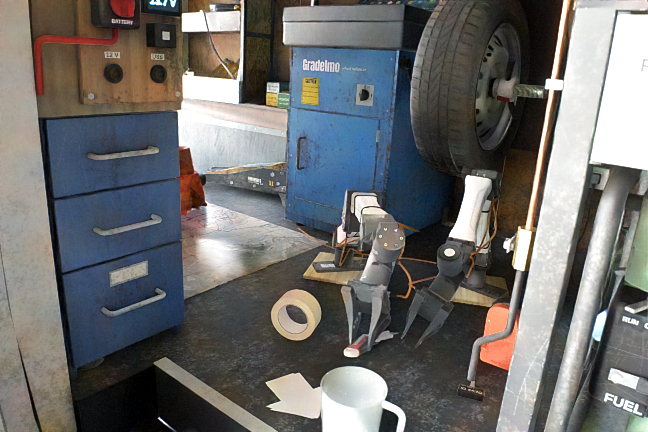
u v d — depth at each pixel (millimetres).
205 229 1935
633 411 576
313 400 986
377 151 1717
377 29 1589
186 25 2804
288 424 920
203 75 2950
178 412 1056
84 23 816
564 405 570
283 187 2252
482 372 1116
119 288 1019
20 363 866
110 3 803
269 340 1198
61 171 869
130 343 1071
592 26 472
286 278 1550
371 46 1617
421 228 2025
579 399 919
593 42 474
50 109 824
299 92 1876
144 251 1051
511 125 1777
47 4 781
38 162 819
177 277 1137
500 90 1565
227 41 2965
